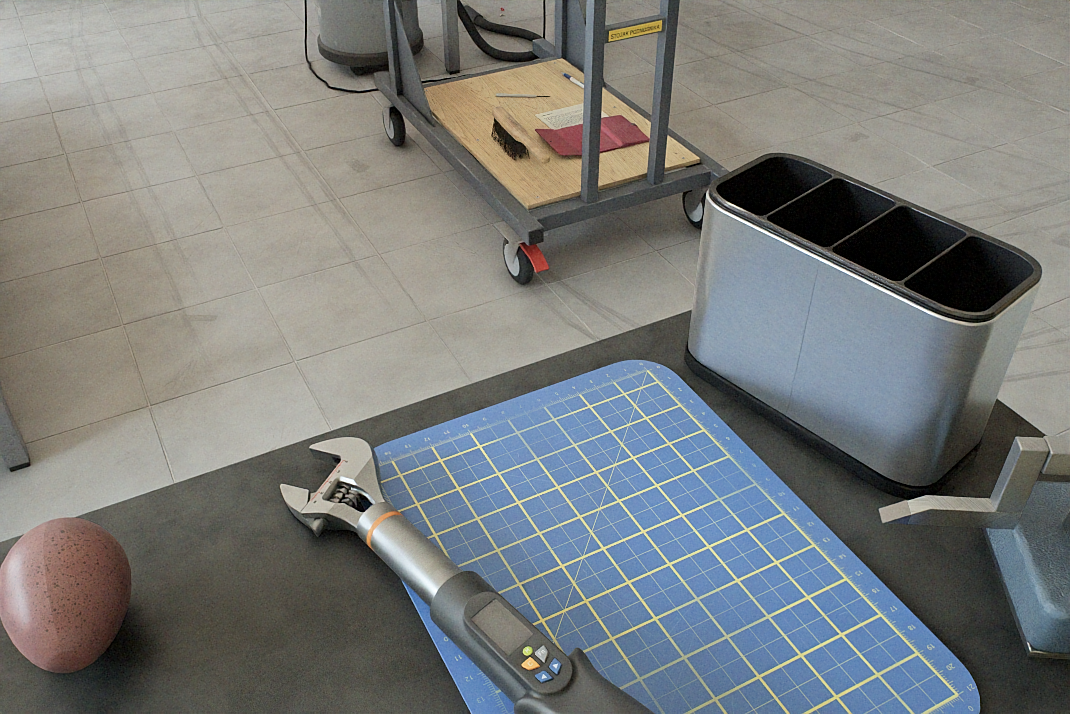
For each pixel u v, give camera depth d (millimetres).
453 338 2198
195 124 3021
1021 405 2019
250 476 580
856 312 527
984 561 529
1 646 491
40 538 468
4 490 1850
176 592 516
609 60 3383
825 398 571
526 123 2563
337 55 3225
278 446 1937
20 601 451
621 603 506
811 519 549
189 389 2069
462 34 3569
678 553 531
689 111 3078
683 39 3524
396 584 519
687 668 477
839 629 494
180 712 463
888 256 587
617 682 471
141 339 2201
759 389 610
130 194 2695
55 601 450
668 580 517
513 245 2281
